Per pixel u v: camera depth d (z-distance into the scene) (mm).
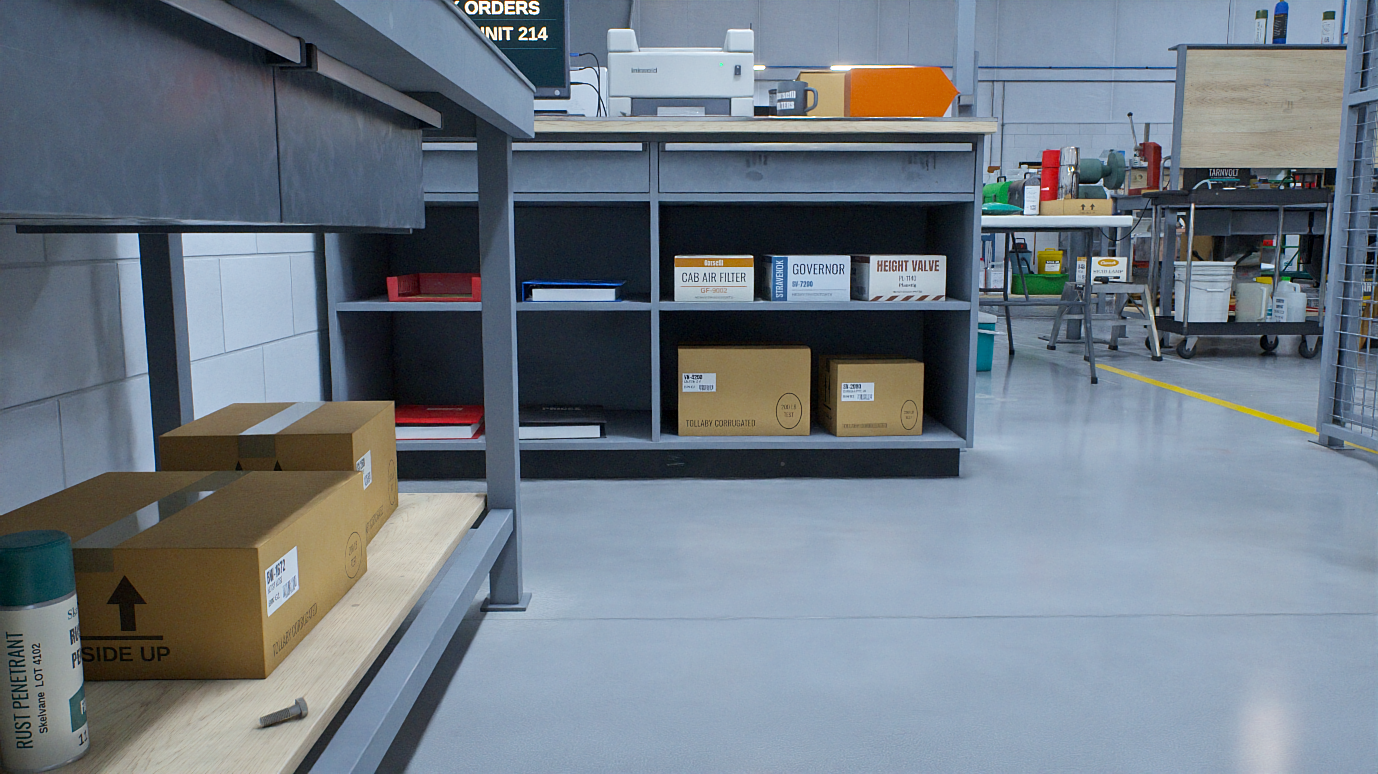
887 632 1776
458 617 1406
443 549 1556
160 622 1087
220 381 2221
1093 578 2057
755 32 16385
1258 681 1579
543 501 2660
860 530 2395
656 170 2752
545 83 3067
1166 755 1354
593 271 3319
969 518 2497
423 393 3363
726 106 2933
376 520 1633
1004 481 2875
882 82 2721
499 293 1812
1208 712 1476
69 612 916
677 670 1620
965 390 2871
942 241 3117
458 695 1532
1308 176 6493
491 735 1409
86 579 1080
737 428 2931
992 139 16674
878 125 2705
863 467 2930
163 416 1831
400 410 3051
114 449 1804
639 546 2272
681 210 3298
